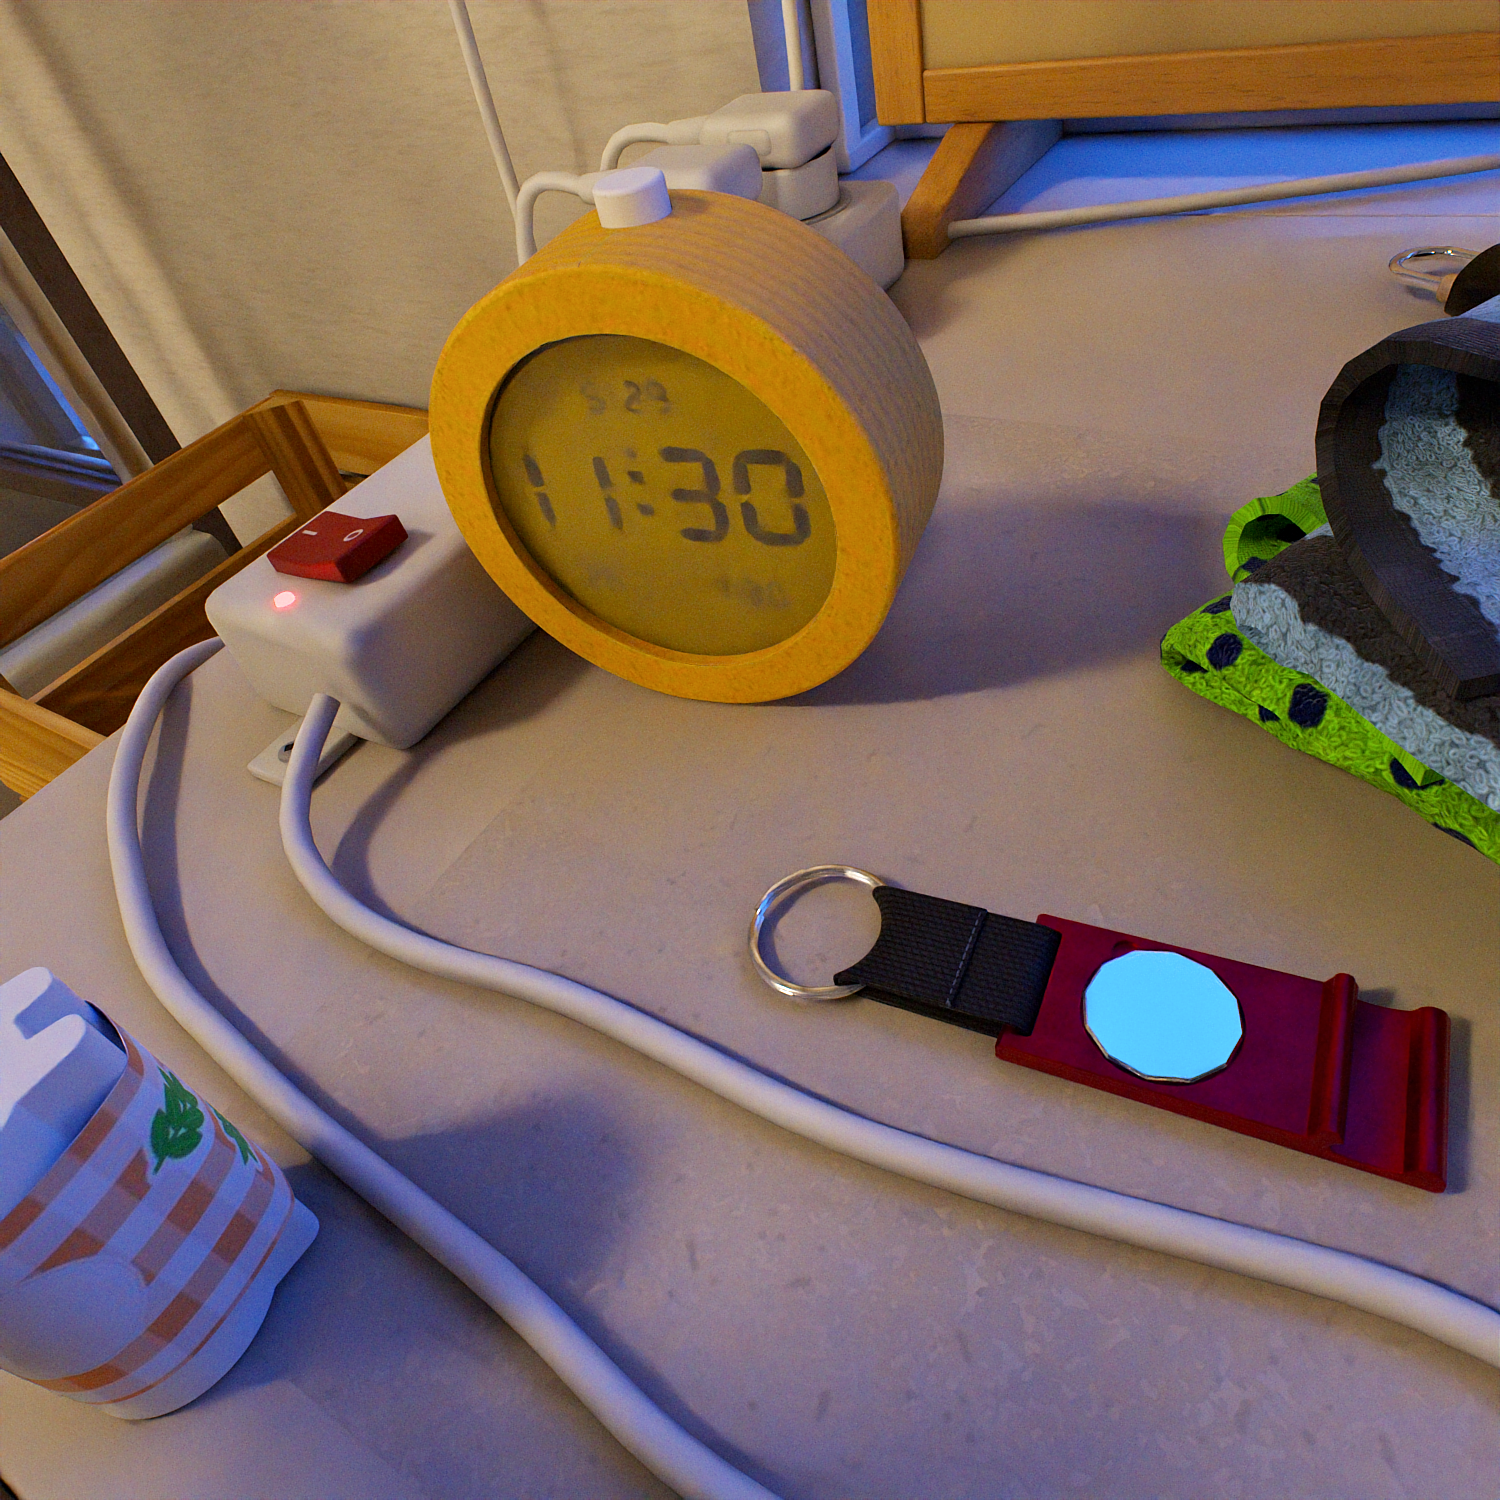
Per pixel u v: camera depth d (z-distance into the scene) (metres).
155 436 0.939
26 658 0.749
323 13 0.537
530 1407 0.143
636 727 0.241
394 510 0.262
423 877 0.219
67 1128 0.127
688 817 0.218
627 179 0.185
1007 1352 0.138
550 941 0.201
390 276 0.642
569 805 0.227
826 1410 0.137
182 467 0.708
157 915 0.226
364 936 0.204
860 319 0.188
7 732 0.553
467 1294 0.156
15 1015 0.130
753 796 0.218
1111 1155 0.153
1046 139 0.469
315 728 0.231
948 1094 0.164
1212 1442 0.127
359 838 0.231
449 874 0.218
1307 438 0.275
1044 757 0.211
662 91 0.470
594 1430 0.140
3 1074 0.124
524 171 0.538
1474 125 0.406
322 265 0.668
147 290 0.789
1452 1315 0.127
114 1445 0.150
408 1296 0.157
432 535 0.249
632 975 0.192
